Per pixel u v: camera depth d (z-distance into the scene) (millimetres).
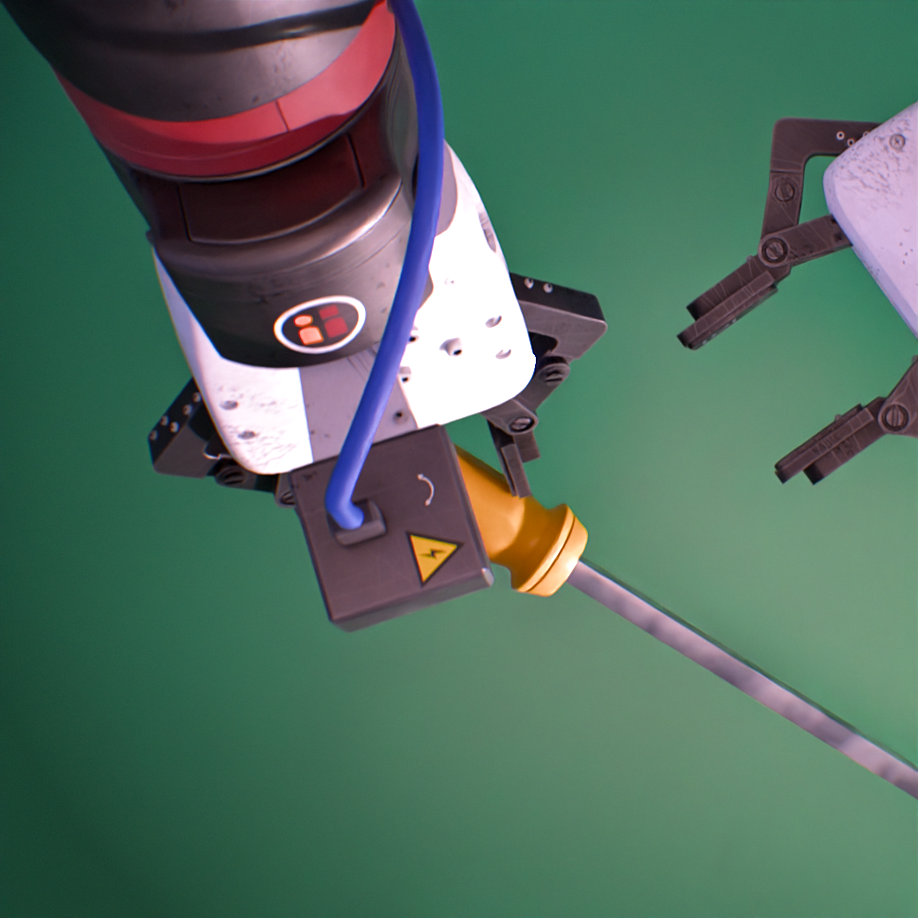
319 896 812
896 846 813
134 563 821
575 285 829
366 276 472
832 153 680
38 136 833
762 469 824
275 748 816
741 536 822
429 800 815
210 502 823
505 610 820
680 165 832
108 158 480
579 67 835
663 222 831
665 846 813
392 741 816
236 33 418
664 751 816
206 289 462
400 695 817
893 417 673
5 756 816
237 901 812
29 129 834
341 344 488
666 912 811
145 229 831
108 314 828
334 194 458
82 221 831
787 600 820
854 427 671
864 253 668
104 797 815
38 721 817
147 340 827
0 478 824
